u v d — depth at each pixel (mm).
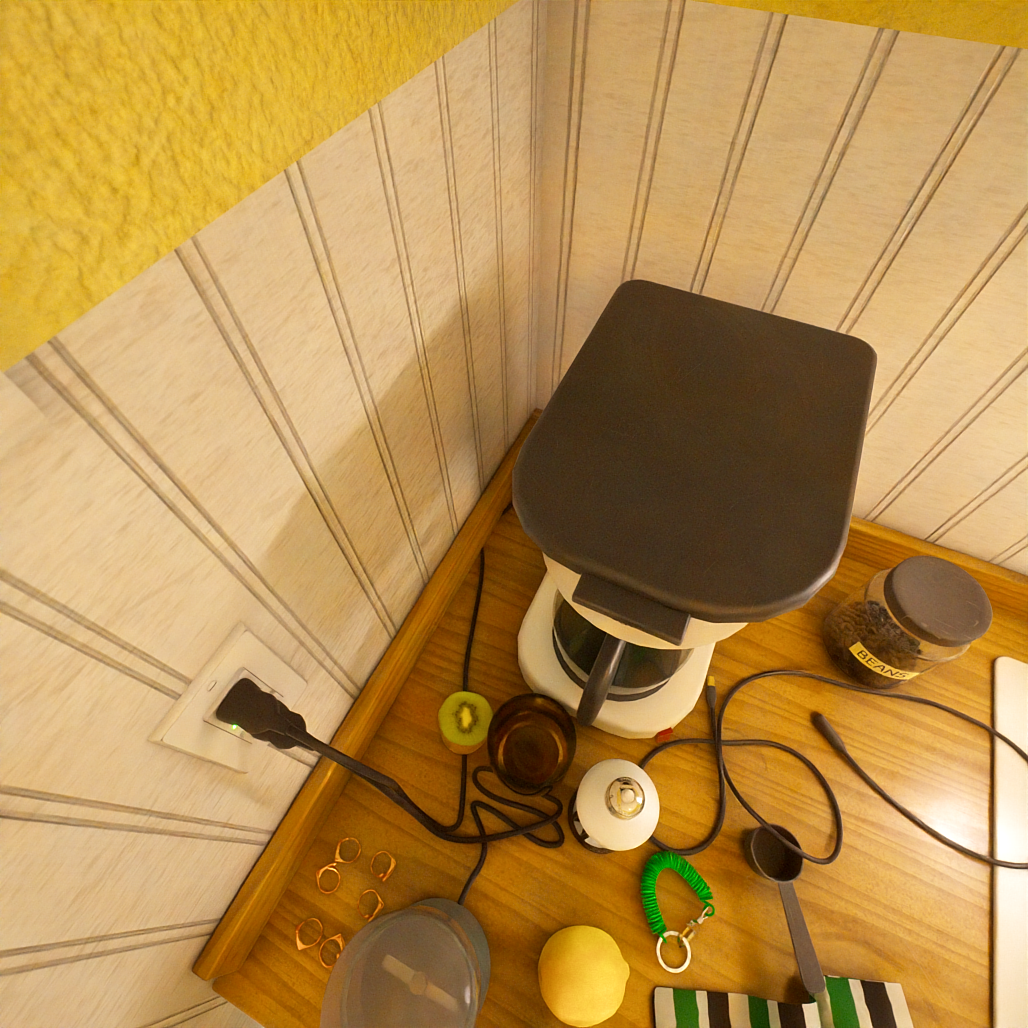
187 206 204
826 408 351
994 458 504
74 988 302
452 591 621
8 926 247
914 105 346
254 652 334
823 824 514
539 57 404
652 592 285
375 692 521
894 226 400
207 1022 475
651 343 384
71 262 176
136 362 208
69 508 204
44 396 183
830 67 349
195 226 210
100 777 265
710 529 302
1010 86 323
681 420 346
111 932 314
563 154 461
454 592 629
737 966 458
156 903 344
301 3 217
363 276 310
